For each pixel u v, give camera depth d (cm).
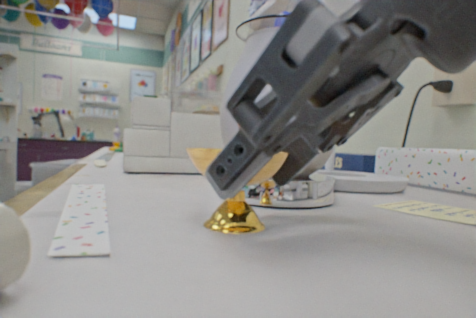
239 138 16.4
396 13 13.0
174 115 52.1
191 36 358.7
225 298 11.7
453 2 12.4
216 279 13.3
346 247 18.4
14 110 388.5
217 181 17.4
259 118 13.9
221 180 17.1
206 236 19.3
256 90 14.4
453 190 45.8
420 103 82.5
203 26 308.1
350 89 15.3
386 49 14.6
